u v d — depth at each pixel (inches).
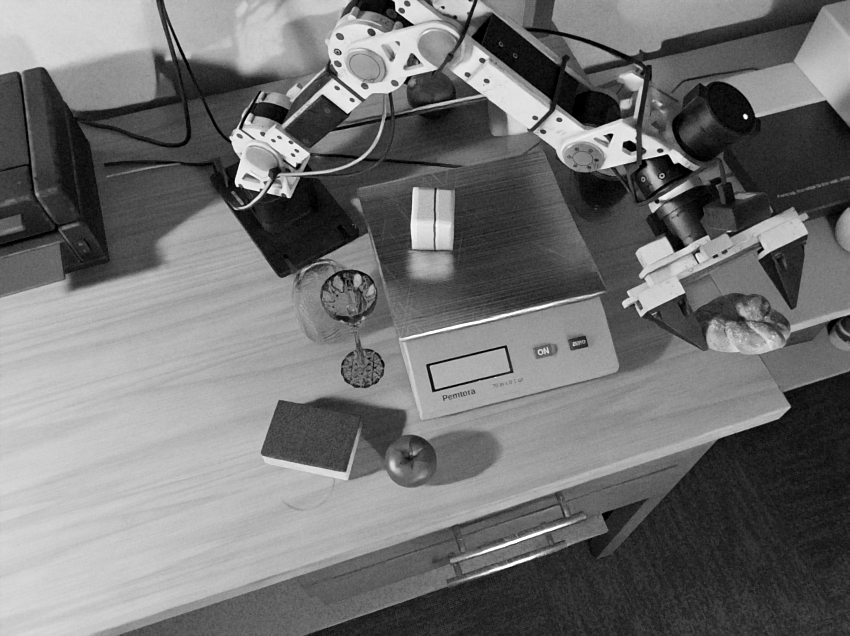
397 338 36.71
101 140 43.57
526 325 34.49
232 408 34.83
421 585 57.12
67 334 36.90
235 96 45.39
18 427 34.38
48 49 40.67
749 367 35.82
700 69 54.40
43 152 34.77
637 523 55.90
